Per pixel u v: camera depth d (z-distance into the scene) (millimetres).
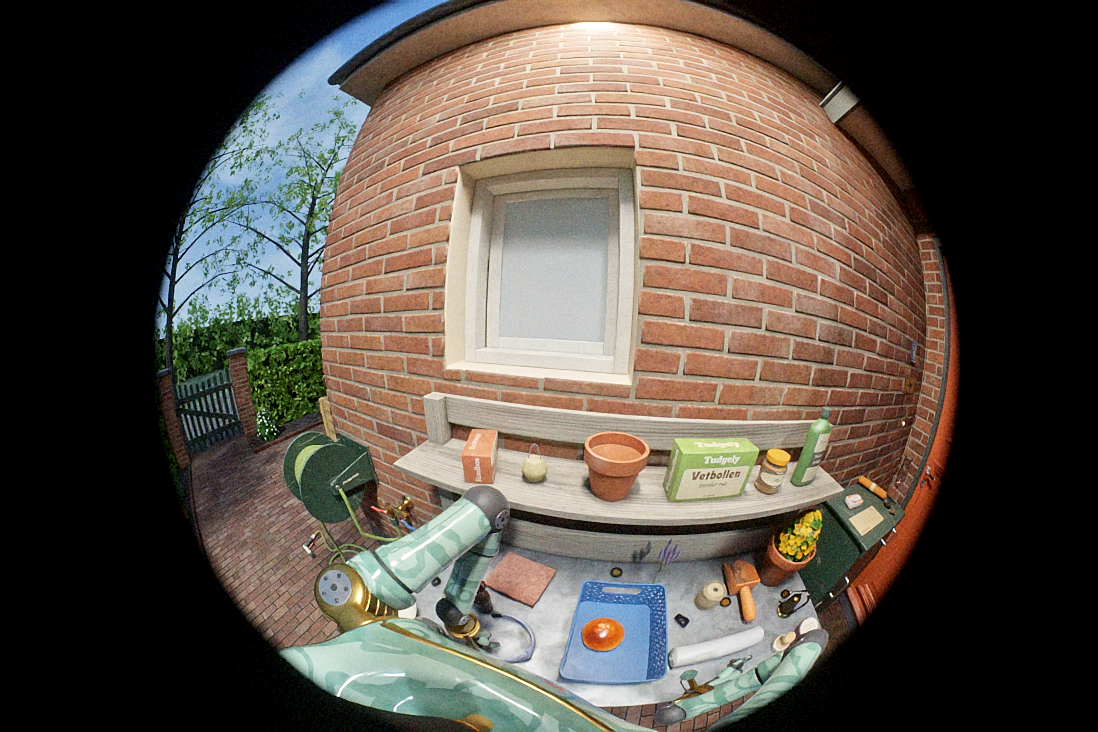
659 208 482
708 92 341
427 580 177
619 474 419
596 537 577
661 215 485
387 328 687
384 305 677
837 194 297
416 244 619
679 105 388
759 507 364
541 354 723
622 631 317
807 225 379
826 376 441
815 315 427
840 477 449
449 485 481
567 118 469
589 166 587
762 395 503
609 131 460
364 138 593
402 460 535
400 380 709
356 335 728
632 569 548
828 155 251
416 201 596
